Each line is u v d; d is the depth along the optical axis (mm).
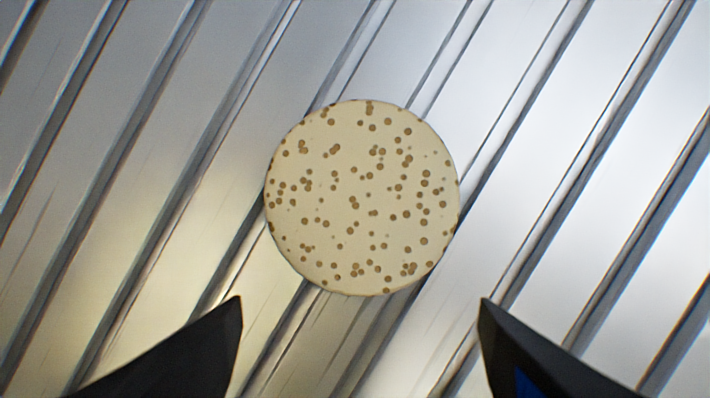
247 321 224
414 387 217
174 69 226
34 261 234
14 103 233
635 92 209
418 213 195
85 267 231
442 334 215
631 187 206
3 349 237
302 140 202
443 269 215
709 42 202
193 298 226
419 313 216
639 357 207
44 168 233
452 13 212
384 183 197
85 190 231
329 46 218
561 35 219
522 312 212
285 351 223
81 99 230
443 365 216
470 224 213
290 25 219
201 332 100
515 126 212
